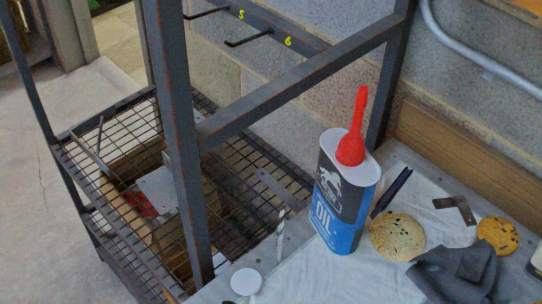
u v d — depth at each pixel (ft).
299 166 3.891
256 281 2.078
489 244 2.231
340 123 3.221
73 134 3.915
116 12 9.474
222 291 2.091
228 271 2.163
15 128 7.016
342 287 2.113
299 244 2.274
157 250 4.224
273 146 4.037
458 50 2.161
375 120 2.810
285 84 1.863
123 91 7.638
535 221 2.281
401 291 2.098
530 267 2.092
